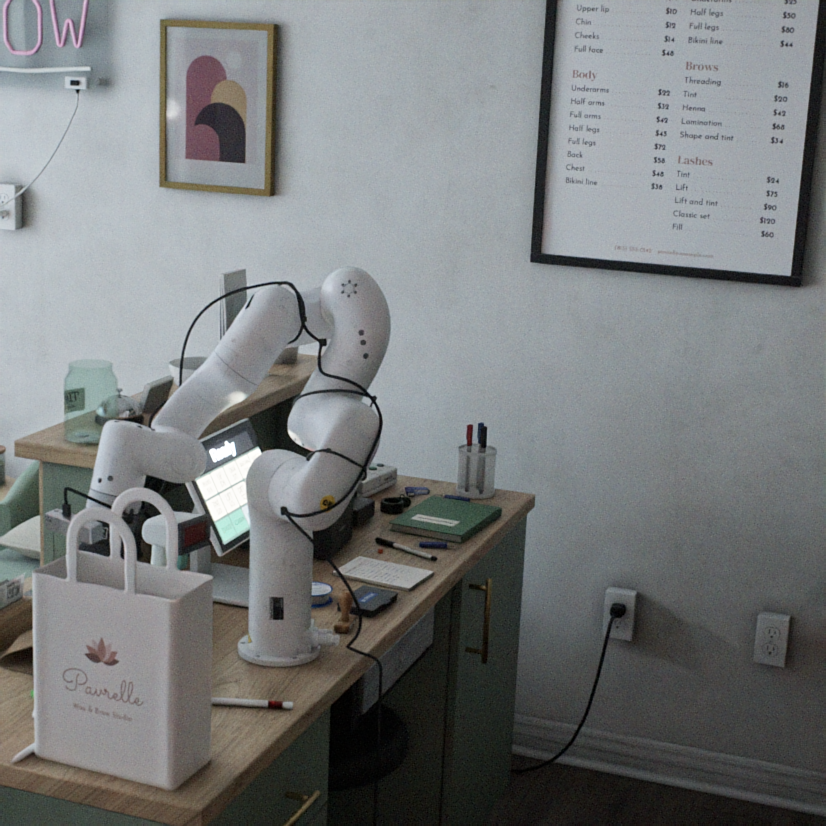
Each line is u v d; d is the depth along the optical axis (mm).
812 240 3261
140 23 3696
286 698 2171
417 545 2855
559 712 3693
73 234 3882
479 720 3073
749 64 3220
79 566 1996
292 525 2271
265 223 3692
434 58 3463
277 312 2260
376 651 2383
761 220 3278
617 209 3380
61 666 1917
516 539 3176
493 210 3489
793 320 3309
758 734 3532
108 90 3763
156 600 1842
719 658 3526
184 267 3793
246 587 2562
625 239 3388
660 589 3540
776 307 3316
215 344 3807
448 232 3537
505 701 3255
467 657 2933
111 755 1916
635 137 3334
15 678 2196
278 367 3197
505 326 3537
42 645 1921
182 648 1864
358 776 2652
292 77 3590
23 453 2545
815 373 3316
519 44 3389
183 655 1870
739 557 3460
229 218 3722
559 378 3518
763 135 3240
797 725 3495
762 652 3449
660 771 3620
